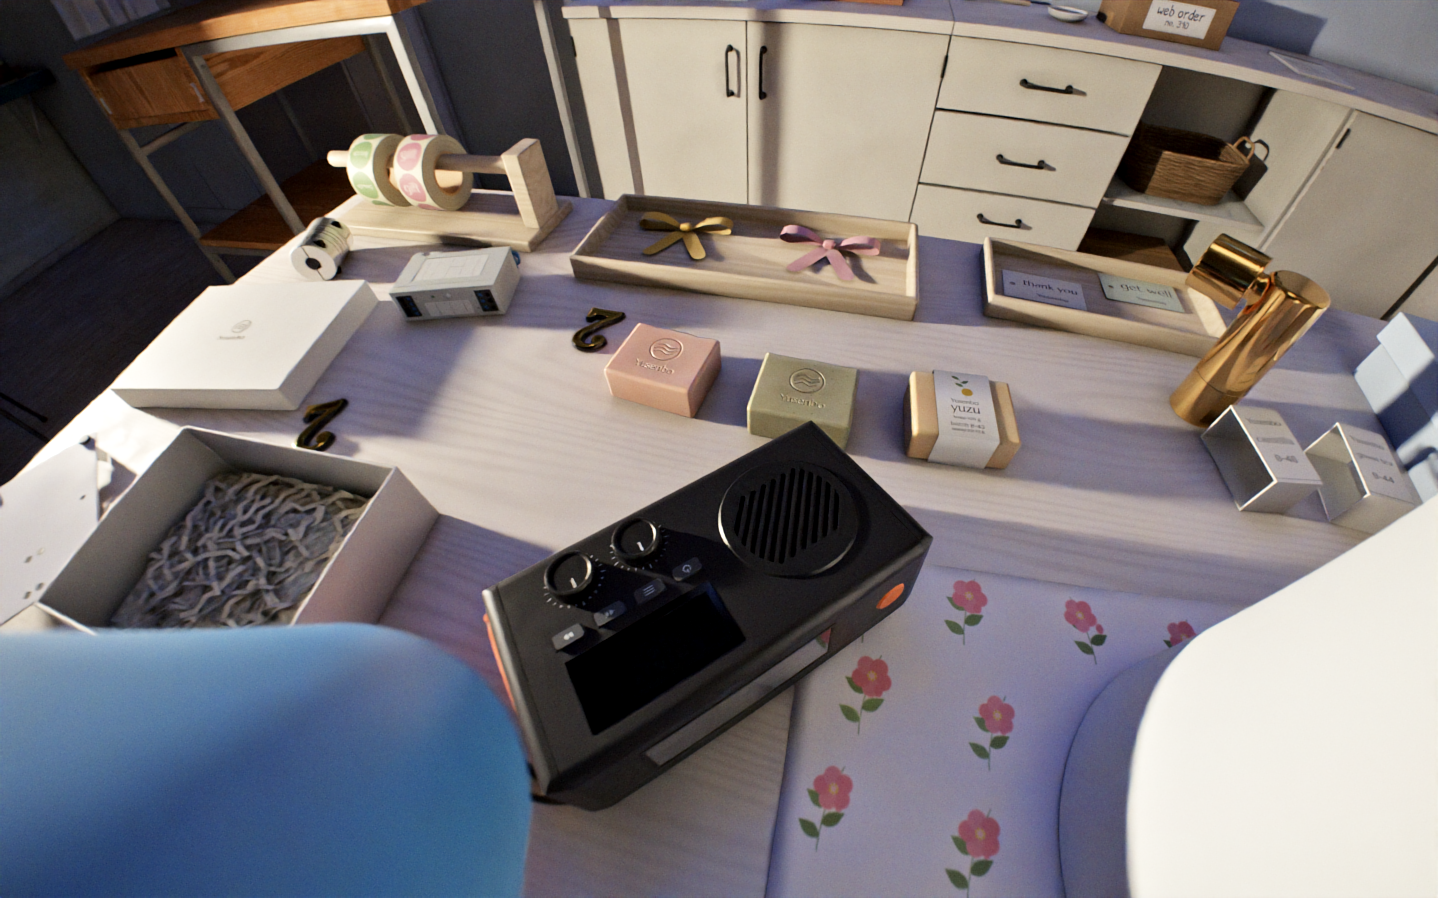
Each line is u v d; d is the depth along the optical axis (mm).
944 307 420
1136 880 142
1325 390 356
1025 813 198
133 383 344
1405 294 1230
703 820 201
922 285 440
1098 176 1254
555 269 462
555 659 184
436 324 414
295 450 268
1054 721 221
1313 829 91
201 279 1968
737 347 389
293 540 265
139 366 357
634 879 187
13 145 1887
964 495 302
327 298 405
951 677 236
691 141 1463
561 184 2220
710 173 1526
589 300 431
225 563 257
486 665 242
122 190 2287
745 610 193
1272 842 101
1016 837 193
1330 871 84
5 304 1965
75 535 260
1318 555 267
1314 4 1075
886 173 1399
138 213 2404
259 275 476
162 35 800
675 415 346
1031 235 1422
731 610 194
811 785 209
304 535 272
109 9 1268
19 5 1528
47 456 325
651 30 1258
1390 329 331
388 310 429
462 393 362
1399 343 321
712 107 1375
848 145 1367
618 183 1624
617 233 492
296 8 739
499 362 382
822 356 382
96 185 2303
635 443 331
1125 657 238
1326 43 1126
